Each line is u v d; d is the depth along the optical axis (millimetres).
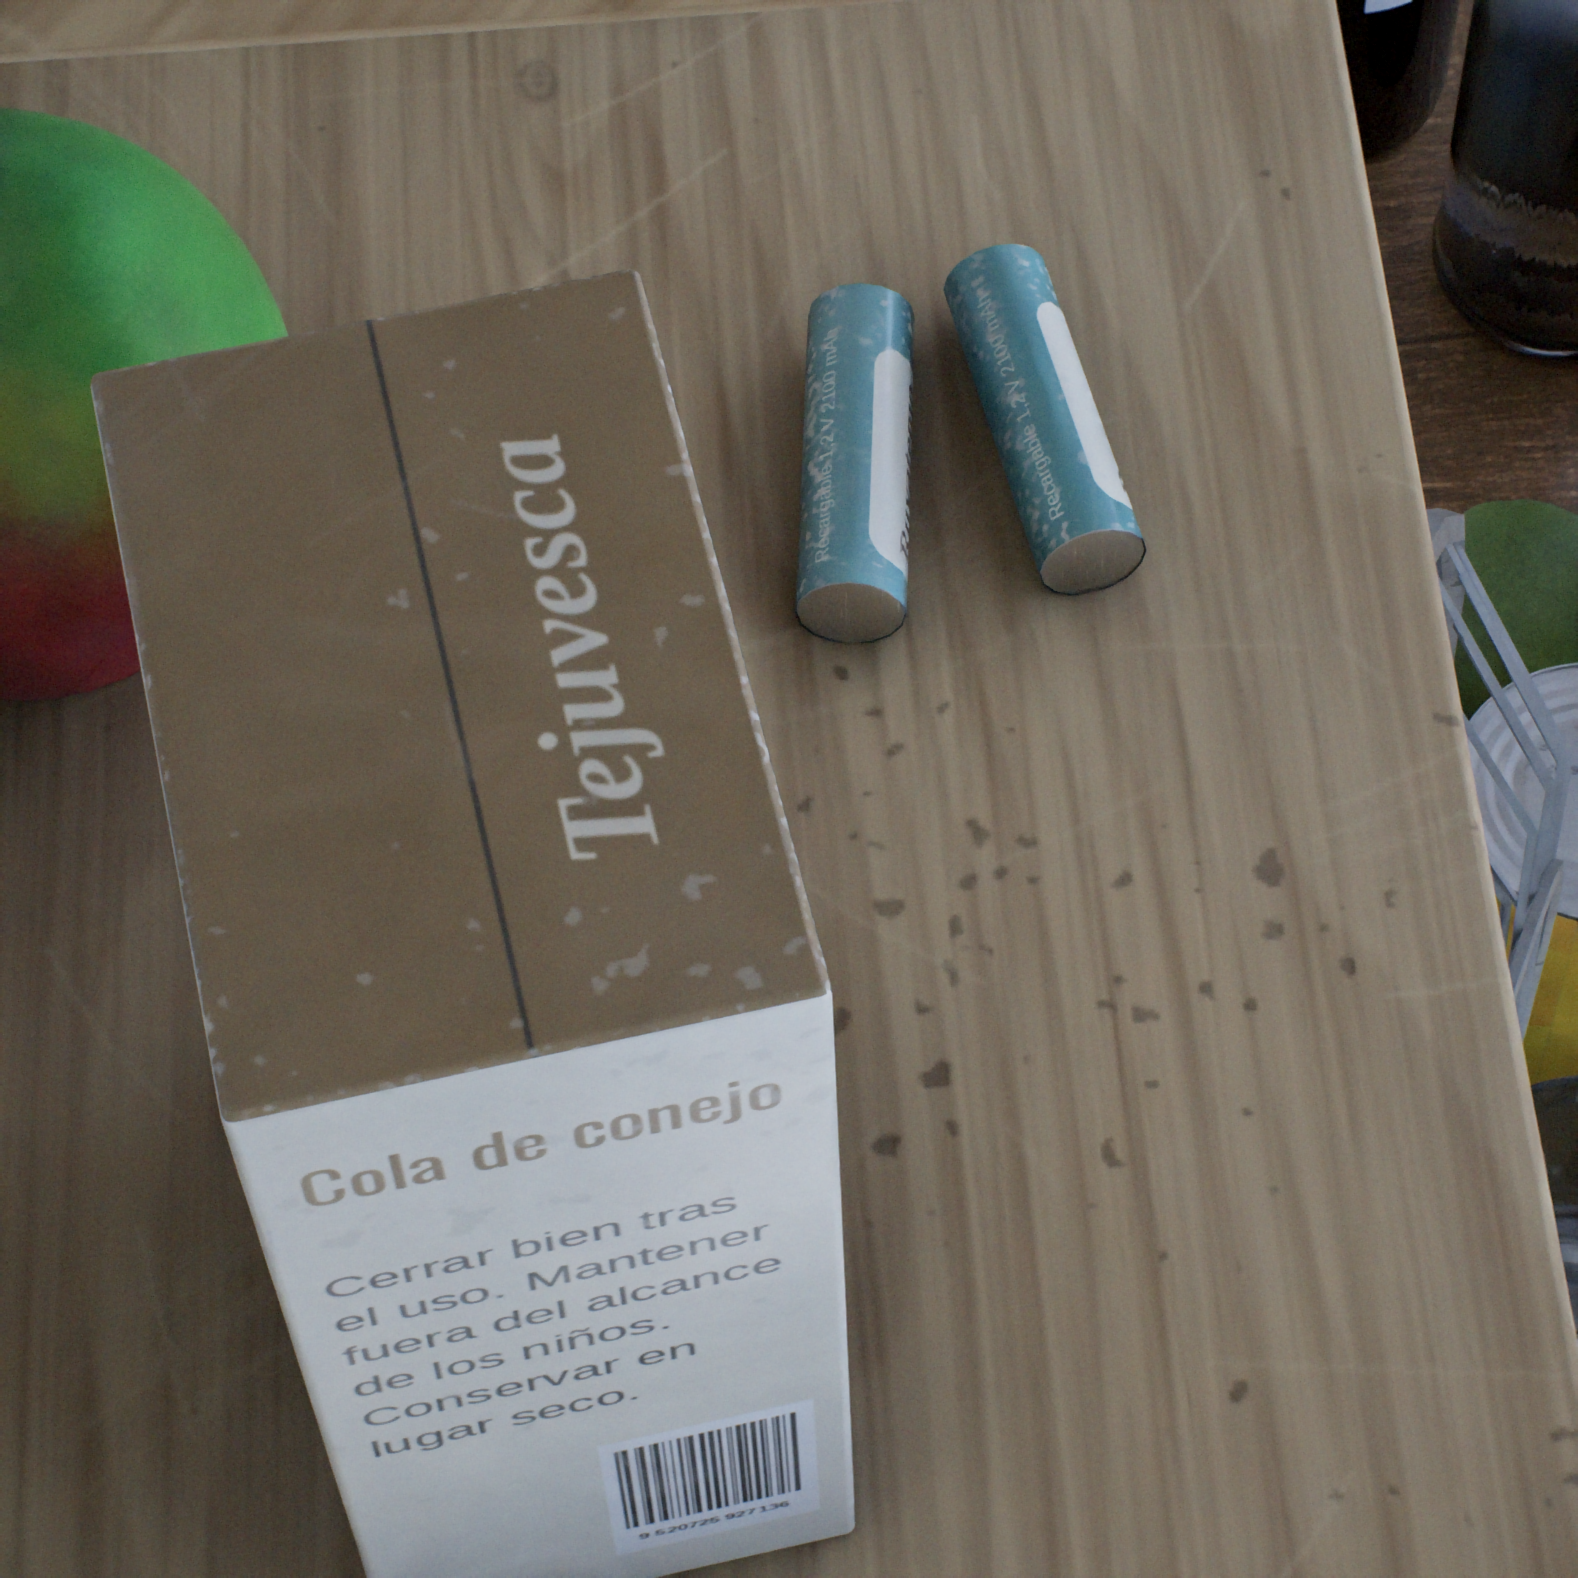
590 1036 369
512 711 387
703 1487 459
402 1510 445
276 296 578
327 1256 391
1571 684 1059
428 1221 390
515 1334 415
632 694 387
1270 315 572
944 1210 502
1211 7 601
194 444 404
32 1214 506
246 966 373
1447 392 1232
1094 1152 506
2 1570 482
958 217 582
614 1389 432
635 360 408
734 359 570
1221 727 537
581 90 596
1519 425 1225
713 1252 410
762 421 565
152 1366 495
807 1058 380
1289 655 543
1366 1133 506
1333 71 594
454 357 409
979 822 531
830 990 371
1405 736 536
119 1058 516
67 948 525
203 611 394
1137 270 577
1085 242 579
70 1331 497
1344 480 557
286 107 596
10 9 203
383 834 380
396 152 591
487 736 385
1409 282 1253
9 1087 515
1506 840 1035
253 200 587
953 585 550
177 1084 514
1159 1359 492
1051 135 590
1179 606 547
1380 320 571
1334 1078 510
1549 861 773
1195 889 525
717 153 590
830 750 537
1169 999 517
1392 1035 513
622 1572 474
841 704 541
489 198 586
